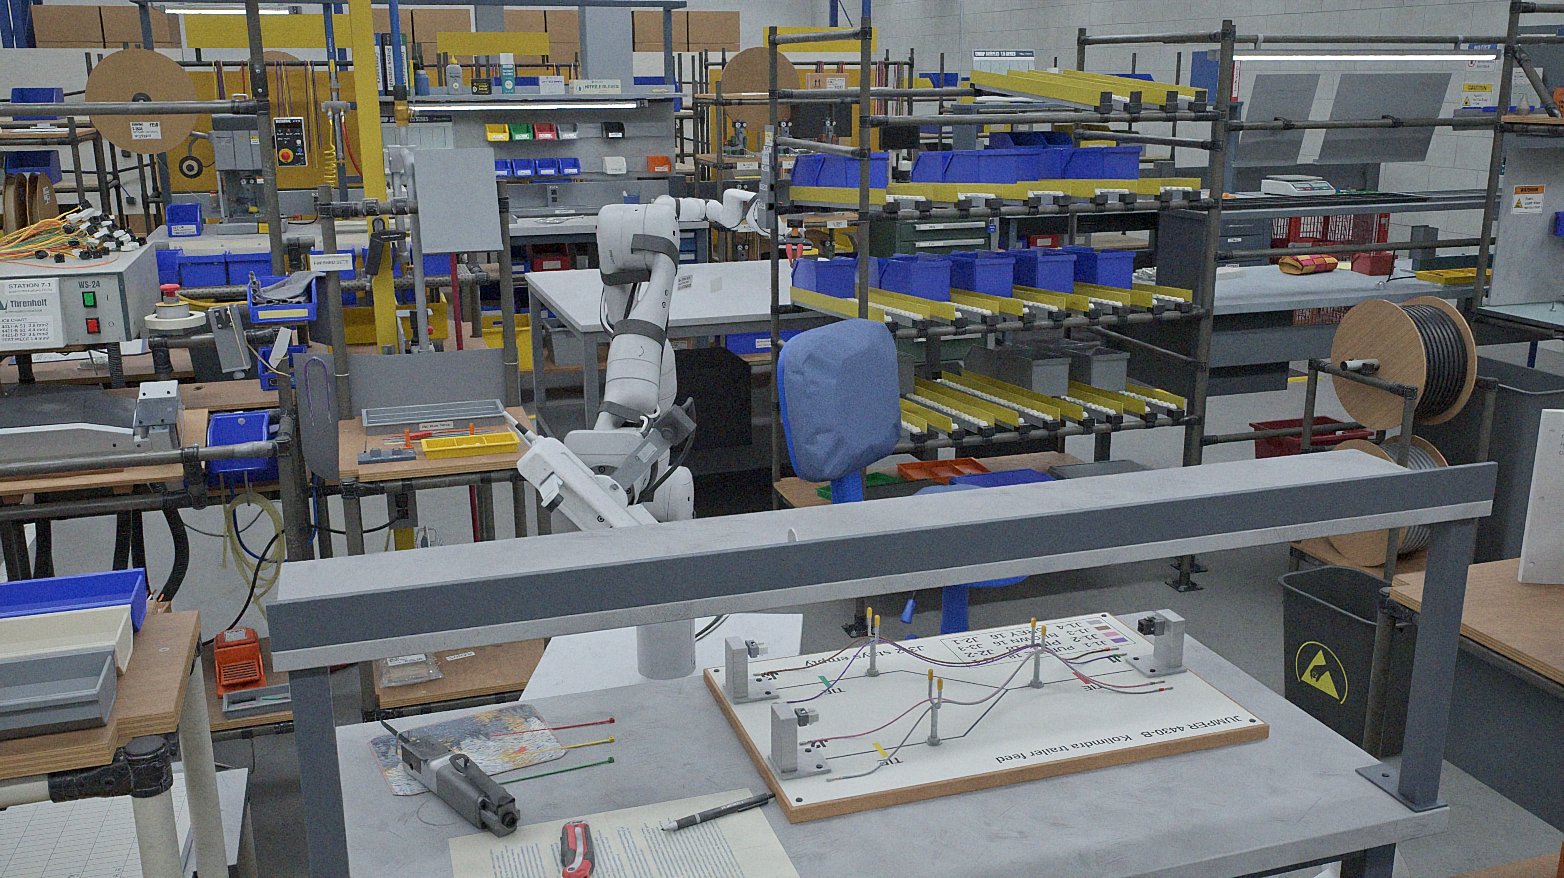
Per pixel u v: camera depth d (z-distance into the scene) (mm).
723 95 6662
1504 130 4181
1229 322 4634
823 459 3430
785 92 4457
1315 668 3389
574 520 1496
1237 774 1577
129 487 2680
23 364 3024
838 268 4417
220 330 2819
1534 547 2114
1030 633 1927
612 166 7062
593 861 1380
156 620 1217
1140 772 1582
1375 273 5002
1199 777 1570
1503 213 4263
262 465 2777
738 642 1725
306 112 7931
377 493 2621
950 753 1590
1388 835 1485
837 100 6845
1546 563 2118
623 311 1873
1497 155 4222
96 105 2947
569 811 1504
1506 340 4877
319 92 7926
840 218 7010
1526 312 4242
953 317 3928
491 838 1451
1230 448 6043
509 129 6967
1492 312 4276
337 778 1105
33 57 8868
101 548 4835
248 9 2993
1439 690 1469
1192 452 4310
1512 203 4264
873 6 17688
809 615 4216
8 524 3412
